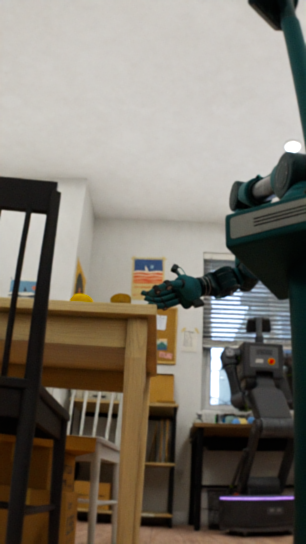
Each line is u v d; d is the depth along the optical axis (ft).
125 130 11.595
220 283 4.776
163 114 11.015
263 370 10.022
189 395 13.041
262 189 4.504
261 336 10.536
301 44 3.512
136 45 9.164
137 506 5.347
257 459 12.264
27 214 3.254
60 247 12.567
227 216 3.240
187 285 4.536
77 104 10.810
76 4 8.246
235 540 7.676
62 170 13.184
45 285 3.121
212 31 8.722
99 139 11.941
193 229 15.214
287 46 3.588
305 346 3.016
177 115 11.020
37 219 12.940
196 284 4.599
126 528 3.510
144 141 11.943
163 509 11.755
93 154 12.501
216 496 10.186
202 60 9.436
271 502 8.315
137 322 4.214
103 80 10.097
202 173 13.018
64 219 12.925
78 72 9.891
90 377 6.049
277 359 10.159
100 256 14.847
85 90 10.390
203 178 13.221
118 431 7.057
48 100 10.698
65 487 4.852
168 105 10.732
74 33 8.905
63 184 13.414
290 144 11.557
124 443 3.791
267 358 10.139
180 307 14.124
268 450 11.877
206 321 14.050
